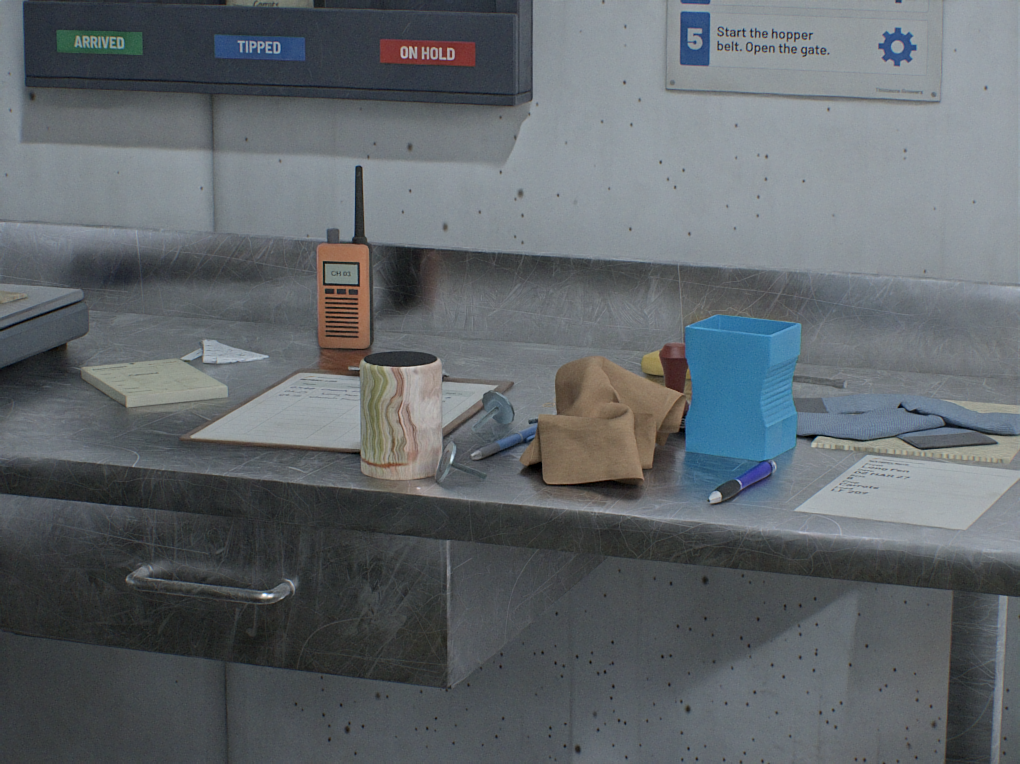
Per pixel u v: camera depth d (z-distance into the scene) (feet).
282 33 9.624
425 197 9.780
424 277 9.622
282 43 9.630
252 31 9.663
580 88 9.487
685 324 9.319
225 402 8.608
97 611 8.031
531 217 9.654
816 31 9.133
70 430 8.228
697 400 7.928
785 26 9.167
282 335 9.665
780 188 9.312
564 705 10.019
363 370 7.633
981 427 8.122
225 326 9.826
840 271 9.133
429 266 9.607
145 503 7.810
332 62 9.580
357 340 9.399
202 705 10.566
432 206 9.778
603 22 9.406
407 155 9.770
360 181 9.317
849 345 9.130
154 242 9.971
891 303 9.048
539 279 9.472
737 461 7.863
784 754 9.754
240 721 10.521
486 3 9.513
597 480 7.534
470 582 7.821
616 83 9.437
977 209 9.086
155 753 10.691
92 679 10.720
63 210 10.313
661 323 9.349
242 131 9.979
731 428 7.889
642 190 9.488
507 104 9.385
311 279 9.779
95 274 10.086
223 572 7.851
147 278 10.013
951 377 8.996
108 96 10.142
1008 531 7.118
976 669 7.145
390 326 9.709
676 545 7.263
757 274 9.191
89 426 8.280
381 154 9.805
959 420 8.141
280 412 8.410
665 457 7.910
